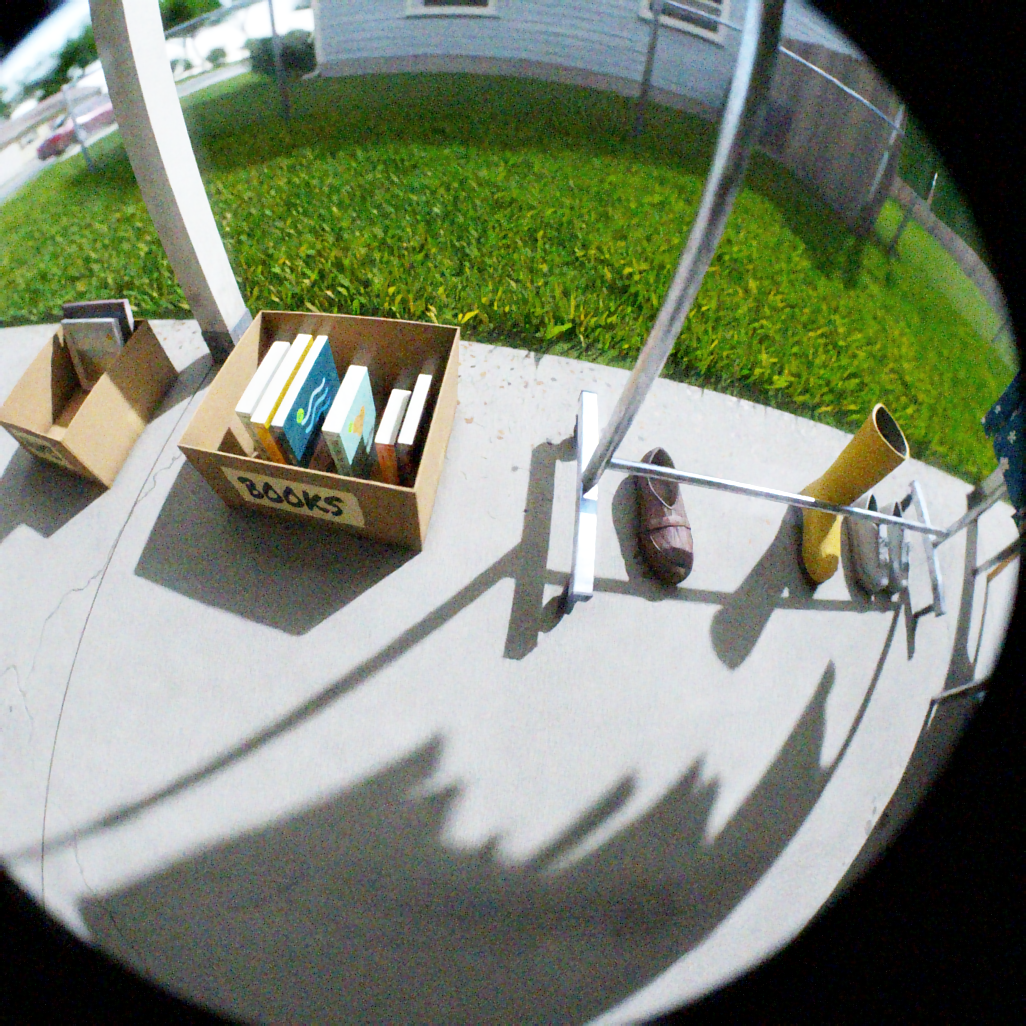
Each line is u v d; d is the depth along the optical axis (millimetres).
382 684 623
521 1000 280
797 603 649
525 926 384
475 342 1020
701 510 773
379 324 752
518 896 420
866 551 635
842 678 543
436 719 593
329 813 504
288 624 672
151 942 282
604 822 483
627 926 357
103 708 555
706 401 928
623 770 529
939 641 507
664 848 439
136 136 473
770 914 284
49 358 856
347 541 754
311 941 359
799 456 840
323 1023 231
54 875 303
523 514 779
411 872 451
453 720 592
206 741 552
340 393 660
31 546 722
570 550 740
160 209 619
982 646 427
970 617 501
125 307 792
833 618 618
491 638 662
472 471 829
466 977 323
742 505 775
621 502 788
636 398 497
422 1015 264
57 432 901
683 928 328
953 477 783
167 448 868
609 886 413
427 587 710
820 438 871
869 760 418
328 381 725
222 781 517
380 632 669
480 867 455
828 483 636
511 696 610
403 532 684
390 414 674
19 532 740
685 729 554
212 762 533
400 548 747
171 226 656
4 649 576
